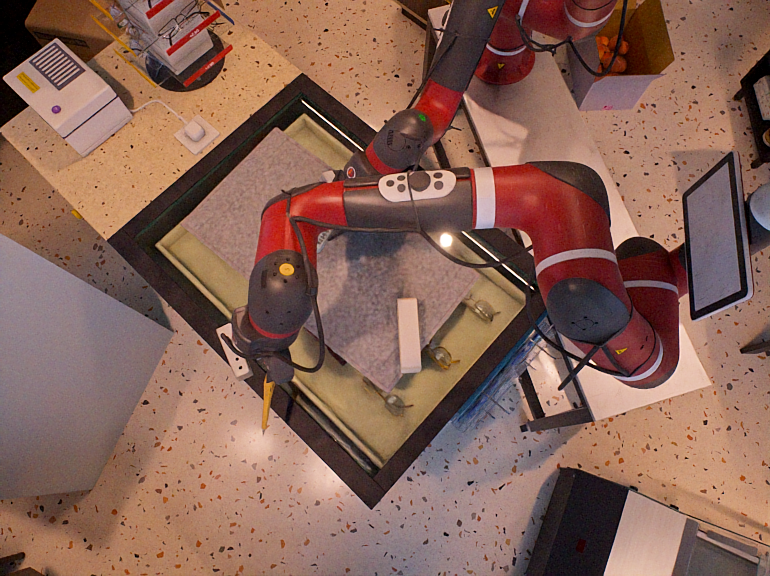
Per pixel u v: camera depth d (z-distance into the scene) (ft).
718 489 6.131
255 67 4.558
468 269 3.945
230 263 3.991
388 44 8.169
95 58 4.616
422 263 3.966
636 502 5.172
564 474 5.944
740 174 2.778
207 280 4.379
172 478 6.267
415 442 3.582
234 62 4.578
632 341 2.449
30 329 4.367
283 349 2.825
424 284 3.914
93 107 4.038
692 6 8.298
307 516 6.115
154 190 4.207
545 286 2.271
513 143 4.957
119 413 6.210
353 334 3.807
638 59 7.503
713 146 7.523
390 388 3.684
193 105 4.448
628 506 5.162
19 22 6.780
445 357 4.149
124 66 4.584
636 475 6.192
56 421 5.129
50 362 4.745
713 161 7.449
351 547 6.007
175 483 6.249
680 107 7.732
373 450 3.943
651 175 7.398
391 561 5.956
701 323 6.737
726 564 5.693
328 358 4.162
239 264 3.988
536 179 2.360
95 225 4.121
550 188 2.330
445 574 5.907
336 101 4.437
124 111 4.284
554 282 2.214
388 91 7.902
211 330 3.846
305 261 2.256
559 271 2.203
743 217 2.701
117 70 4.572
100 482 6.267
